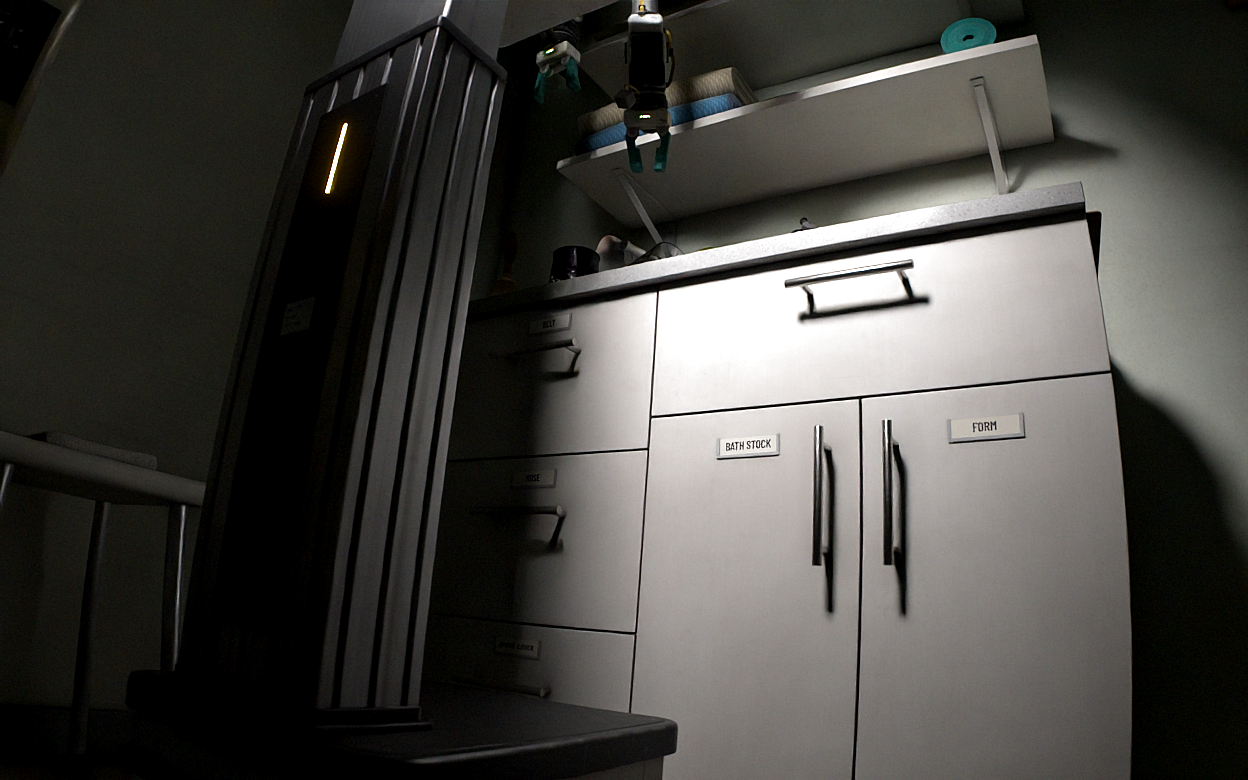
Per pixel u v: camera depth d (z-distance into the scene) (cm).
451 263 69.1
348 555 56.6
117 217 122.8
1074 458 76.6
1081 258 81.9
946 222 90.7
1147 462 113.2
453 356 68.2
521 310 129.1
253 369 68.8
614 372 114.6
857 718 82.1
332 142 73.5
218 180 141.3
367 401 59.3
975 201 89.3
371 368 60.0
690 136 150.6
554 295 123.3
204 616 62.2
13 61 58.1
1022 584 75.9
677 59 173.8
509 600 112.6
